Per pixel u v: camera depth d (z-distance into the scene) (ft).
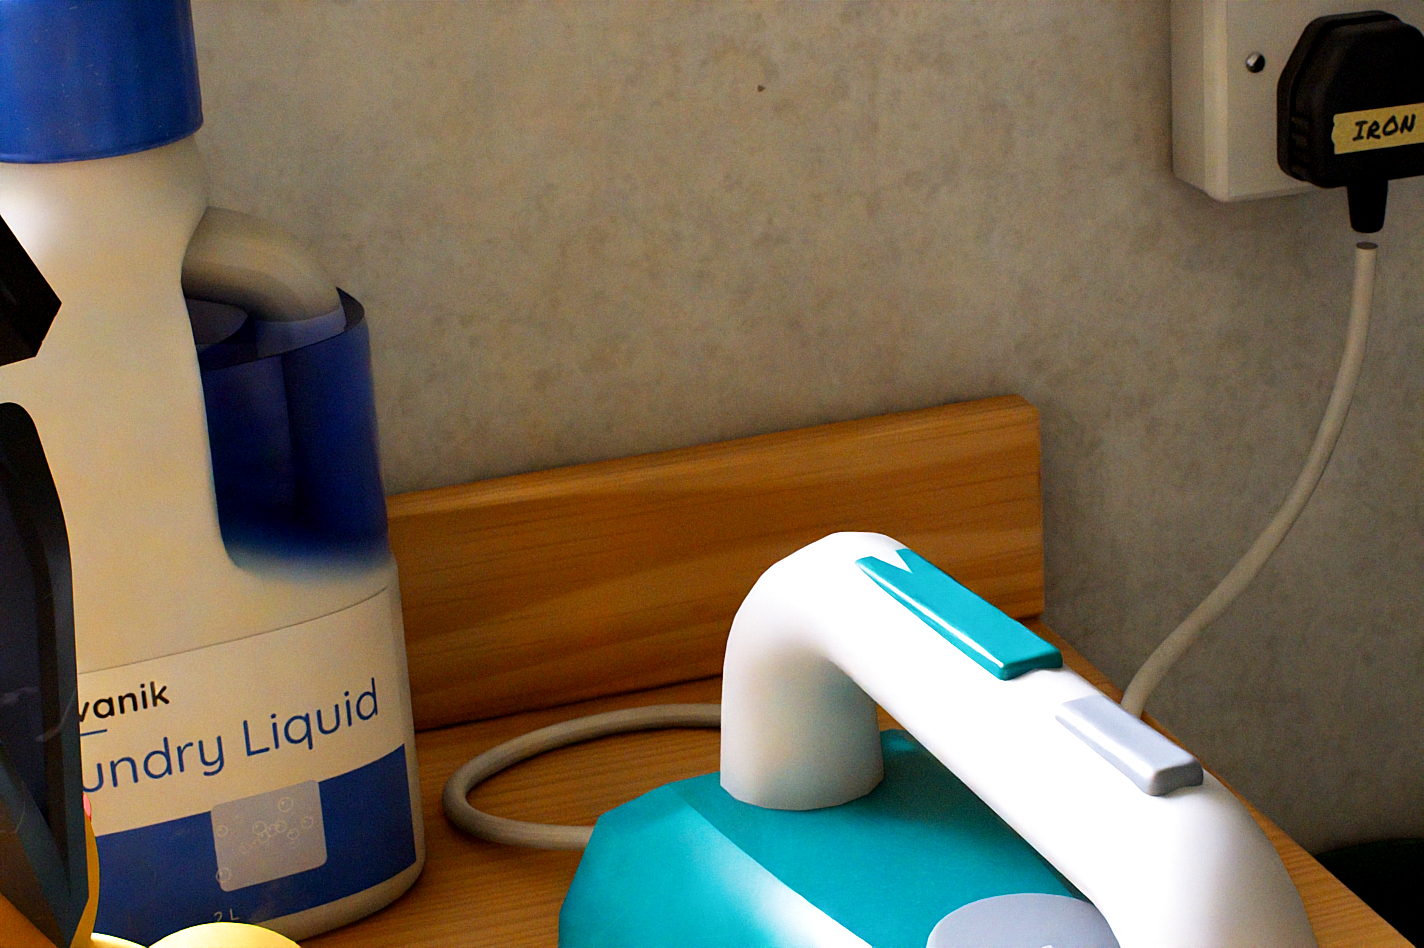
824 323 3.098
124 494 2.442
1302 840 3.481
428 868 2.763
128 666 2.485
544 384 3.028
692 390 3.078
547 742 2.968
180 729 2.521
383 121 2.895
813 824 2.245
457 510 2.972
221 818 2.560
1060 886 2.132
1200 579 3.328
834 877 2.166
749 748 2.270
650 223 3.008
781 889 2.159
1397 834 3.520
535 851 2.783
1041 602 3.201
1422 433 3.356
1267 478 3.313
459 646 3.017
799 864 2.187
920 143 3.068
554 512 3.002
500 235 2.966
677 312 3.047
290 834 2.594
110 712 2.491
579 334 3.023
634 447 3.078
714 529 3.060
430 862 2.774
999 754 1.903
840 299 3.095
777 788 2.267
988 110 3.078
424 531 2.968
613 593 3.049
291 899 2.612
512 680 3.046
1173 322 3.218
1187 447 3.271
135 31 2.377
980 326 3.152
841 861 2.188
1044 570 3.265
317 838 2.609
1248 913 1.741
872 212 3.076
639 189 2.994
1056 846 1.845
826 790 2.266
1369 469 3.350
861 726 2.270
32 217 2.407
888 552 2.111
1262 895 1.749
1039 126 3.101
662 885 2.239
